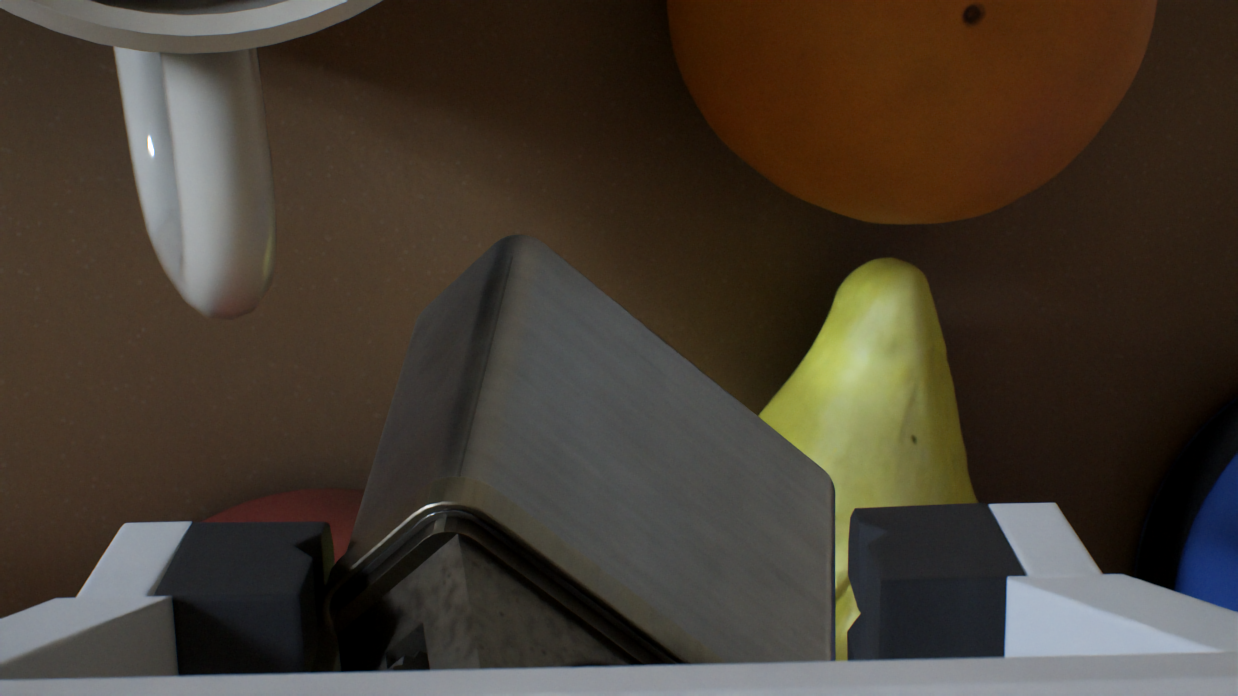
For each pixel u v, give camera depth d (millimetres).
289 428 327
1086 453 376
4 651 124
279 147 316
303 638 137
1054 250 364
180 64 231
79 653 128
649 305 342
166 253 263
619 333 169
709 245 343
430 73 321
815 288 351
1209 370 381
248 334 321
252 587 136
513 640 136
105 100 306
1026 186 301
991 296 362
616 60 331
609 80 331
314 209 320
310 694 98
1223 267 377
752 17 285
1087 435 375
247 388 323
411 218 325
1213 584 359
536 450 149
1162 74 364
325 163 319
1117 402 376
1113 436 377
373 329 327
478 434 146
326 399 327
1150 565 376
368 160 321
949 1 276
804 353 353
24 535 317
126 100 283
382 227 324
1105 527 381
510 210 330
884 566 138
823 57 281
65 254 309
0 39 300
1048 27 281
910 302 330
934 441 332
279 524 148
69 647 127
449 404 151
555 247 334
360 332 327
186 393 320
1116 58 290
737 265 345
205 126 231
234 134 232
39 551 318
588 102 331
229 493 326
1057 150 294
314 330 324
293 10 220
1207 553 362
